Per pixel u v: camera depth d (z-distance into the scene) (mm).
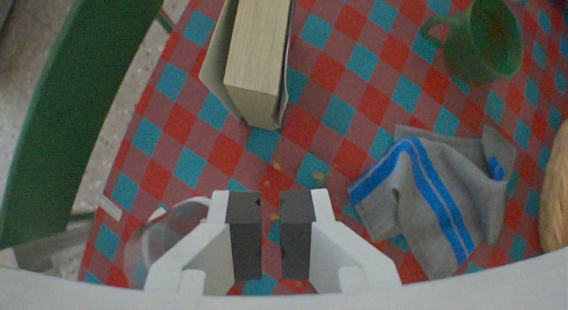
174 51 353
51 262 928
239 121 355
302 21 361
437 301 53
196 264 76
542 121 375
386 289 58
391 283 68
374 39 364
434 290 56
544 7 380
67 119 366
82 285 53
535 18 378
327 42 362
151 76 352
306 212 92
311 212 92
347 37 363
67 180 422
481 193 328
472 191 350
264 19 180
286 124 358
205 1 356
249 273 94
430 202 354
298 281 356
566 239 371
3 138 1050
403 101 365
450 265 360
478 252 367
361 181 354
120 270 347
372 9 365
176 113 353
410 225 349
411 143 348
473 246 365
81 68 352
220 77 221
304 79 360
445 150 356
